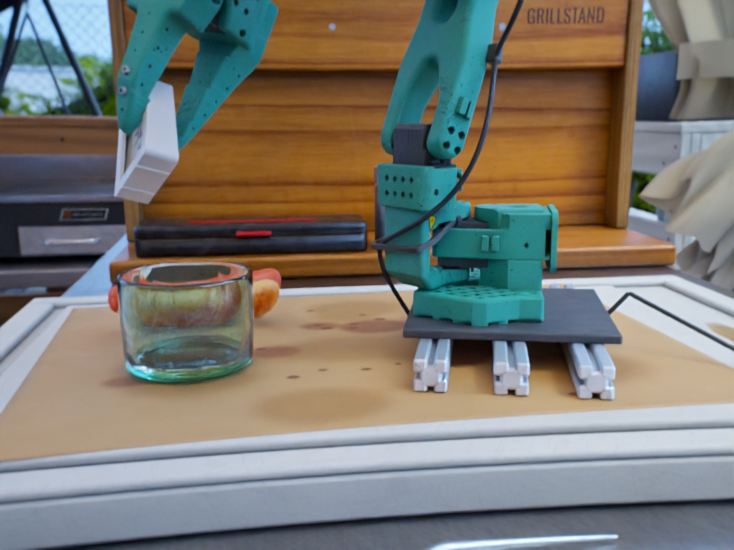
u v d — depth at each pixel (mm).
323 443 440
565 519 418
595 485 428
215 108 466
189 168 1121
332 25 1077
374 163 1153
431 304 569
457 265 589
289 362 565
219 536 403
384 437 444
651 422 464
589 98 1176
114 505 396
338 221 1006
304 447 440
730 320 695
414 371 544
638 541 399
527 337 537
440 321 564
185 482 398
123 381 532
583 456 424
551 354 580
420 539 398
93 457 425
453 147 542
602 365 490
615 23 1127
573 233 1139
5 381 538
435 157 550
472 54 541
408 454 418
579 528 409
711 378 532
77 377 542
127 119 429
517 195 1189
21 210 1498
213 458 416
